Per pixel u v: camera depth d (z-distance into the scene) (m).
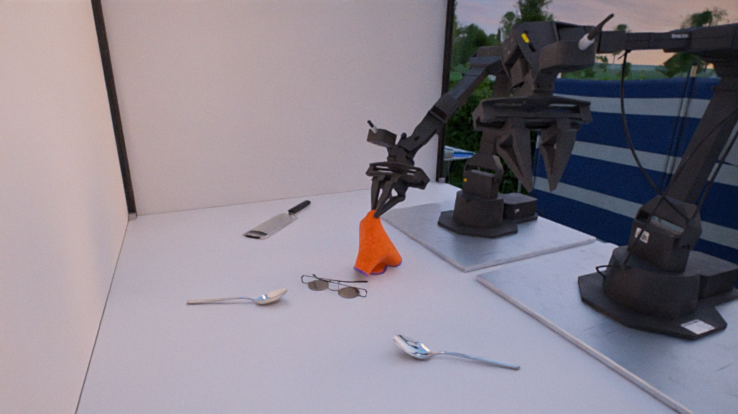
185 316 0.673
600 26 0.406
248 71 1.181
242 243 0.973
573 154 3.052
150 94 1.092
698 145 0.564
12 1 0.448
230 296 0.736
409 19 1.350
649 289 0.641
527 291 0.739
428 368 0.556
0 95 0.384
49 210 0.480
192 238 1.001
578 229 3.081
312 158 1.340
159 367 0.554
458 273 0.831
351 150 1.393
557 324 0.639
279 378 0.536
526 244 0.951
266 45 1.182
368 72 1.340
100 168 0.822
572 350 0.596
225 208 1.233
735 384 0.515
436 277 0.813
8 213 0.368
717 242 2.277
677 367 0.545
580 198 3.043
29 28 0.494
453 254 0.893
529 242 0.962
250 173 1.266
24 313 0.374
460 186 4.725
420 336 0.626
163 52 1.078
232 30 1.134
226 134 1.204
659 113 2.467
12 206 0.379
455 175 5.012
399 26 1.342
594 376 0.544
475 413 0.482
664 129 2.451
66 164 0.578
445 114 0.851
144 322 0.656
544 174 3.305
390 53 1.355
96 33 0.991
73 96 0.673
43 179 0.473
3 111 0.386
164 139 1.137
